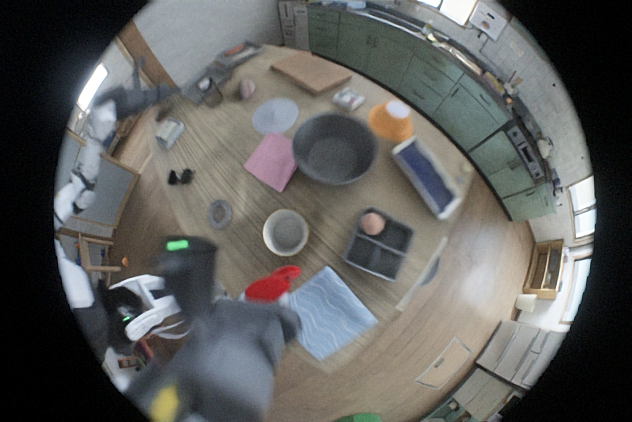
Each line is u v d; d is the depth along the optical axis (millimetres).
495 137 864
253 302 166
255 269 337
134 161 1354
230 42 1138
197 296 66
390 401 843
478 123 938
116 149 1461
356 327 303
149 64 505
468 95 824
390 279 319
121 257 1054
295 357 994
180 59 816
